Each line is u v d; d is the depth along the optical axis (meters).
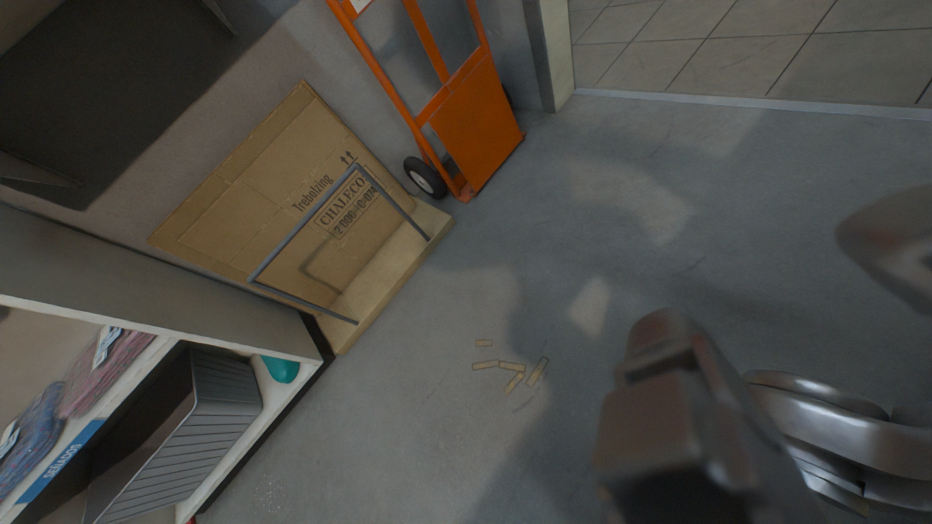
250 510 0.837
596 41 1.144
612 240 0.735
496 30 0.938
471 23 0.982
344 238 0.973
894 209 0.058
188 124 0.664
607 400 0.066
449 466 0.657
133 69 0.577
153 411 0.881
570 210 0.832
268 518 0.799
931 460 0.150
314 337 0.983
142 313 0.558
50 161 0.563
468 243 0.946
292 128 0.760
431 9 0.893
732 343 0.540
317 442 0.844
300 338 0.909
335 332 0.969
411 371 0.816
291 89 0.758
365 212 0.980
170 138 0.655
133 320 0.530
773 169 0.647
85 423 0.576
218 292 0.807
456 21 0.963
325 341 1.016
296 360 0.816
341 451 0.796
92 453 0.829
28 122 0.527
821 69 0.703
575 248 0.770
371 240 1.038
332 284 1.017
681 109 0.826
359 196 0.945
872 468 0.177
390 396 0.808
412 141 1.066
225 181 0.727
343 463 0.776
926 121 0.567
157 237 0.694
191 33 0.604
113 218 0.655
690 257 0.638
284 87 0.747
